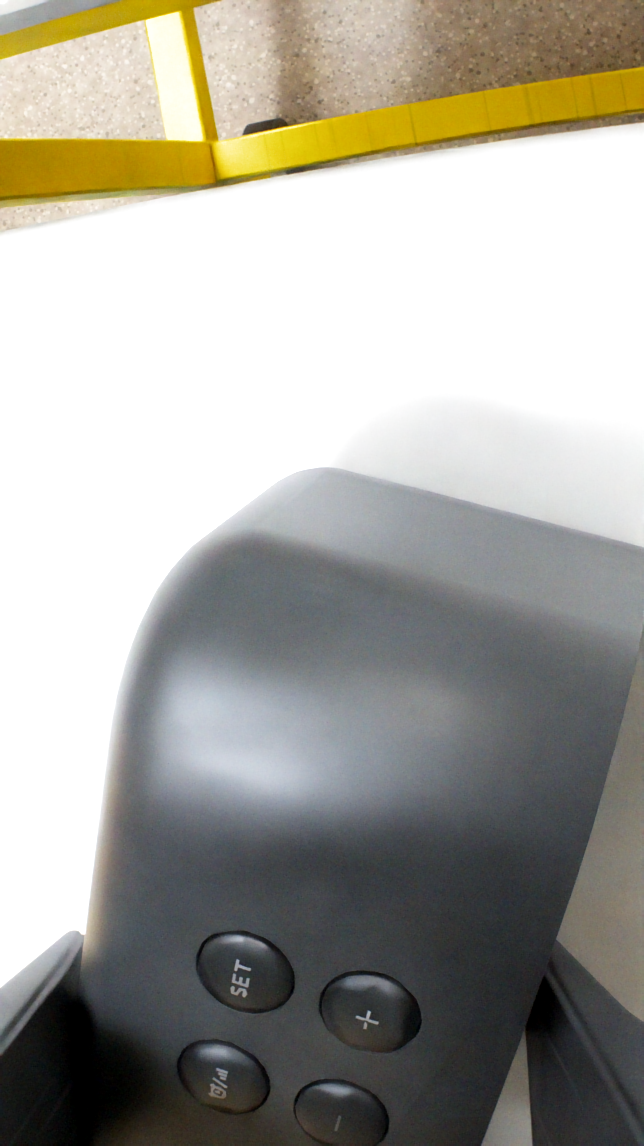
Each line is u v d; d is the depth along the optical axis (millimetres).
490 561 140
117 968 136
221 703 124
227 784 124
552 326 169
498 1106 208
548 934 119
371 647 124
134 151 669
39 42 206
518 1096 206
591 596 135
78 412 192
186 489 191
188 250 180
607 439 171
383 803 121
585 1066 122
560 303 168
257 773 123
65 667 206
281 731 123
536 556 144
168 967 133
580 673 122
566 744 118
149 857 129
